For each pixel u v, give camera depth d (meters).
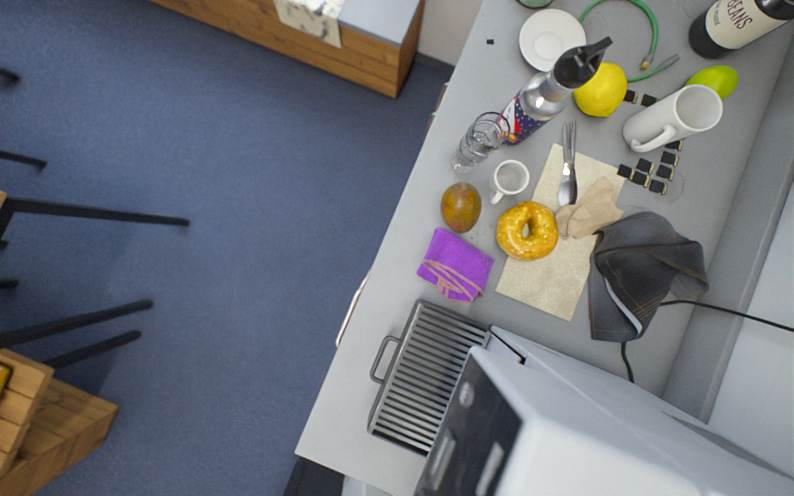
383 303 0.497
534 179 0.508
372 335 0.494
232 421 1.380
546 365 0.321
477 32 0.520
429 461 0.260
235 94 1.457
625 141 0.511
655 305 0.470
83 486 1.365
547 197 0.502
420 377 0.444
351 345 0.494
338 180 1.436
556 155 0.505
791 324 0.390
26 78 1.460
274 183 1.435
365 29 0.988
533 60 0.502
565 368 0.349
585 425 0.178
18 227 1.424
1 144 1.444
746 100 0.515
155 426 1.379
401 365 0.478
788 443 0.352
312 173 1.438
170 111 1.452
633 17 0.522
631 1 0.520
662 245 0.490
